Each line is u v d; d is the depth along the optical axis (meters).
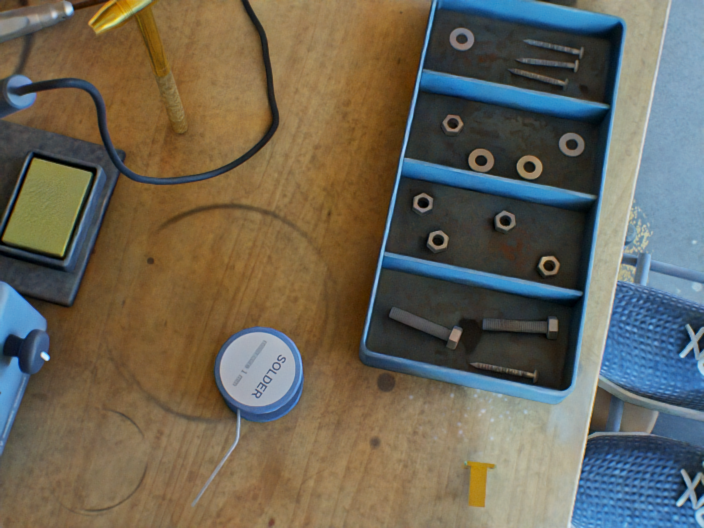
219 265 0.666
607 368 0.956
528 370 0.646
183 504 0.621
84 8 0.721
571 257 0.668
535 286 0.635
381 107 0.701
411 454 0.632
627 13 0.726
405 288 0.660
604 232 0.677
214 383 0.643
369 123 0.698
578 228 0.674
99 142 0.691
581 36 0.715
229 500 0.622
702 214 1.677
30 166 0.659
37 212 0.650
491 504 0.624
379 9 0.724
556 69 0.709
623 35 0.684
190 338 0.652
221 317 0.656
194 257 0.668
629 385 0.958
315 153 0.691
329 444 0.633
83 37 0.714
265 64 0.701
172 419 0.636
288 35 0.717
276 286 0.663
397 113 0.700
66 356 0.647
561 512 0.623
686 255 1.656
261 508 0.621
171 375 0.644
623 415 1.142
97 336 0.651
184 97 0.701
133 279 0.663
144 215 0.676
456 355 0.648
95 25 0.534
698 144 1.714
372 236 0.674
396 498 0.624
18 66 0.706
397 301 0.658
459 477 0.628
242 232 0.673
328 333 0.654
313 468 0.629
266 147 0.691
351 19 0.721
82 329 0.652
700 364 0.911
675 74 1.752
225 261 0.667
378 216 0.678
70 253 0.642
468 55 0.711
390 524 0.619
